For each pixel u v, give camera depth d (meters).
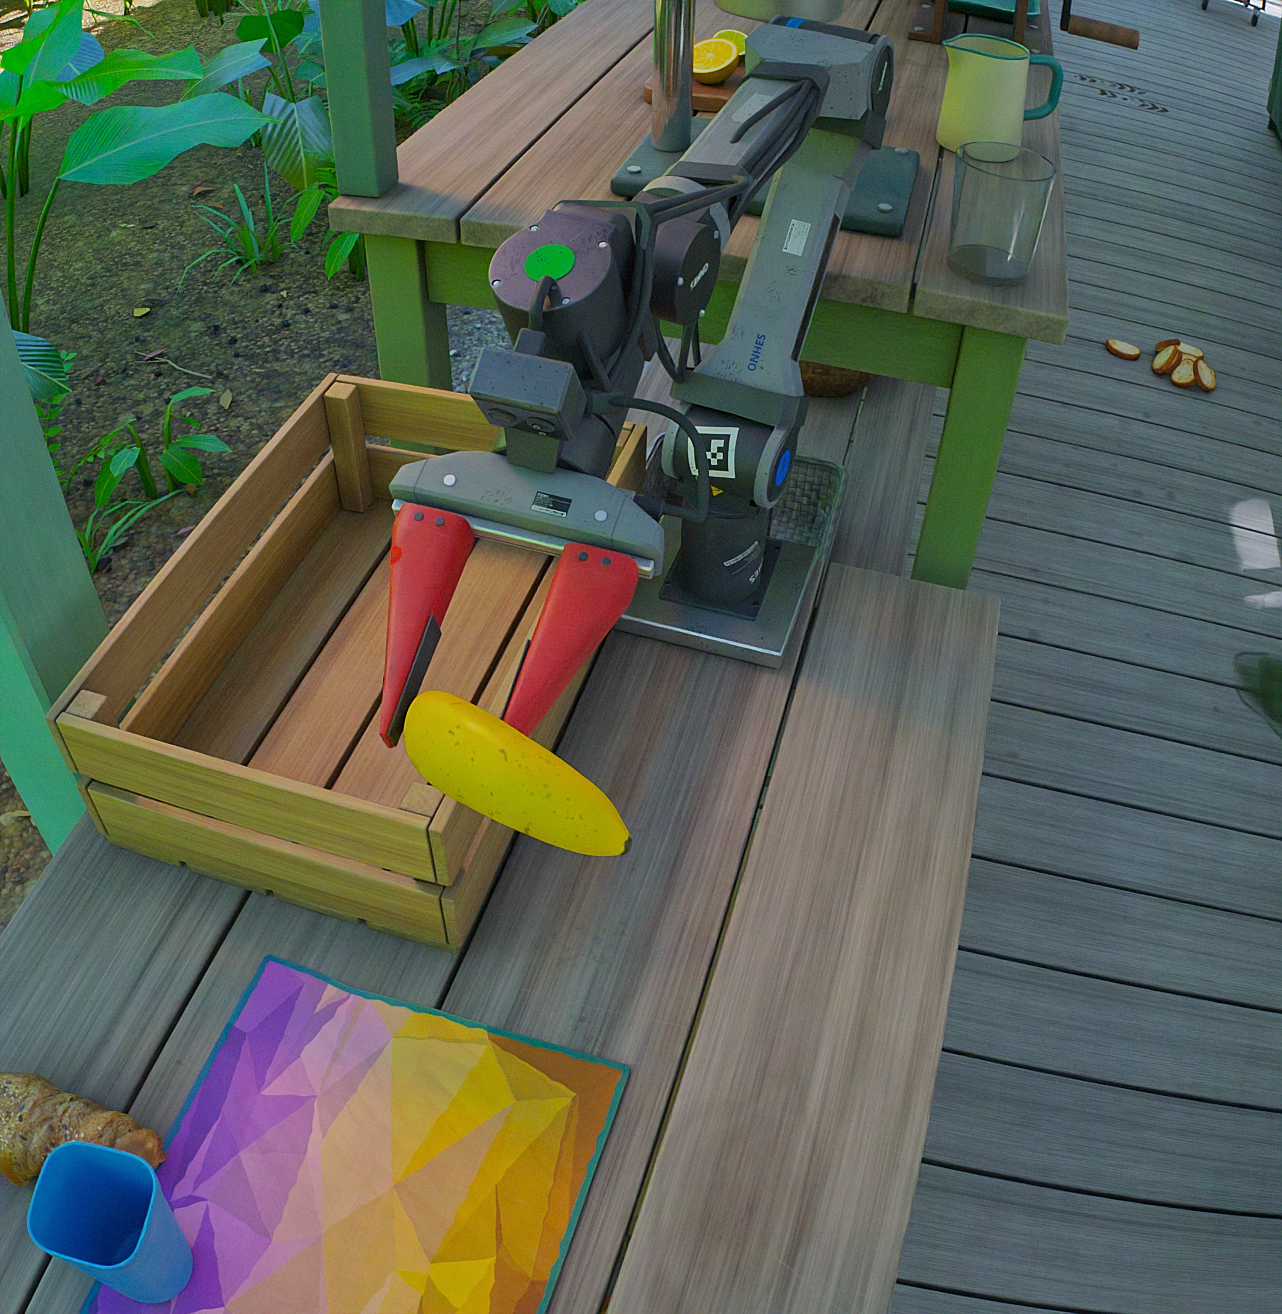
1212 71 4.274
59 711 0.704
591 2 1.410
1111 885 1.509
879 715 0.881
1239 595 1.913
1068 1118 1.275
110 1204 0.573
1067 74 3.952
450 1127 0.655
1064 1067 1.322
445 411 0.953
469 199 0.955
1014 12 1.381
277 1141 0.644
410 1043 0.692
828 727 0.872
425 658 0.556
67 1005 0.700
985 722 0.876
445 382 1.113
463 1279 0.591
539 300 0.523
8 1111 0.598
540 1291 0.587
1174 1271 1.126
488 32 3.338
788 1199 0.625
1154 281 2.736
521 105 1.119
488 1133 0.653
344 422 0.962
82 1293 0.568
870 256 0.888
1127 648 1.819
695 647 0.925
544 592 0.959
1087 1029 1.356
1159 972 1.408
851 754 0.854
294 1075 0.675
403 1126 0.654
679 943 0.745
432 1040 0.693
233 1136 0.645
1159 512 2.069
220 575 0.860
